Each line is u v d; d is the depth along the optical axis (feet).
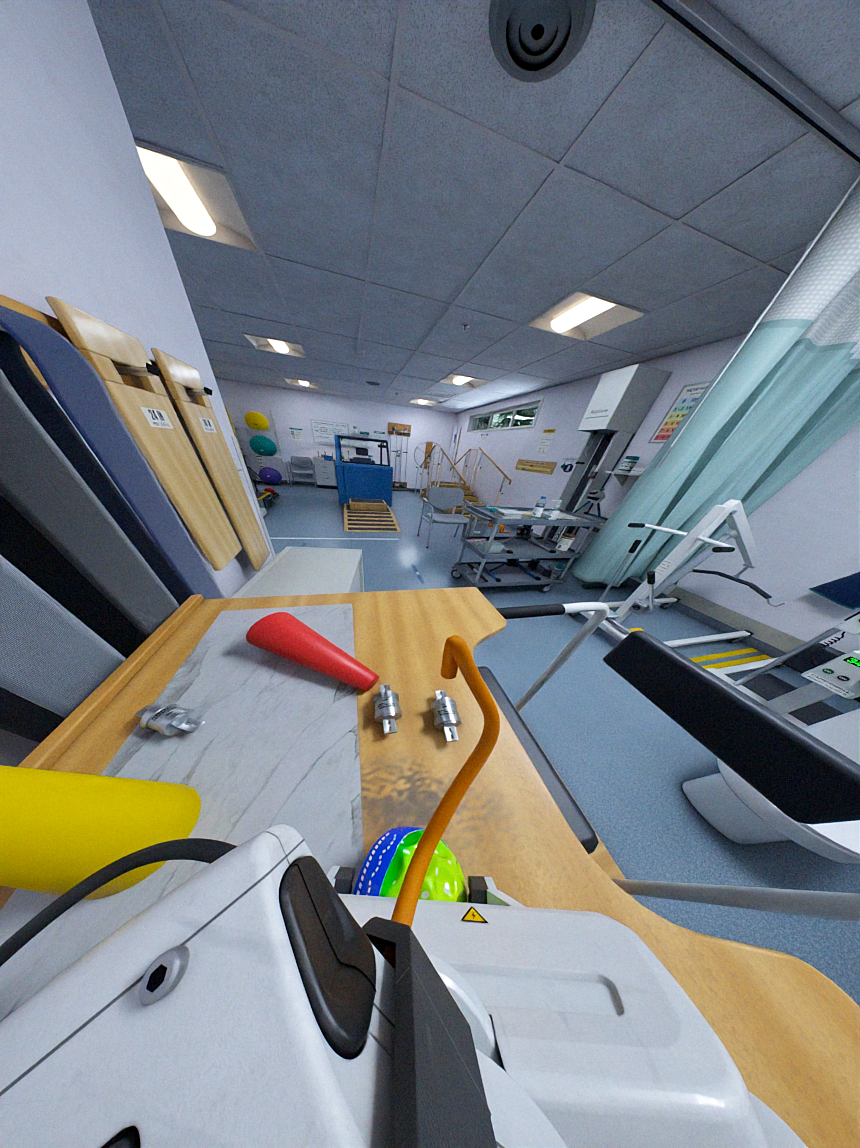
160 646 1.139
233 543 2.678
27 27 1.352
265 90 2.693
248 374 15.497
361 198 3.762
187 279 6.262
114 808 0.475
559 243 4.178
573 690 4.635
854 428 4.908
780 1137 0.213
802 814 1.270
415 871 0.278
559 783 0.857
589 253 4.312
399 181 3.471
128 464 1.256
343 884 0.477
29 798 0.374
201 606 1.429
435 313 6.654
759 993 0.499
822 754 1.209
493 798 0.746
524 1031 0.241
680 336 6.547
